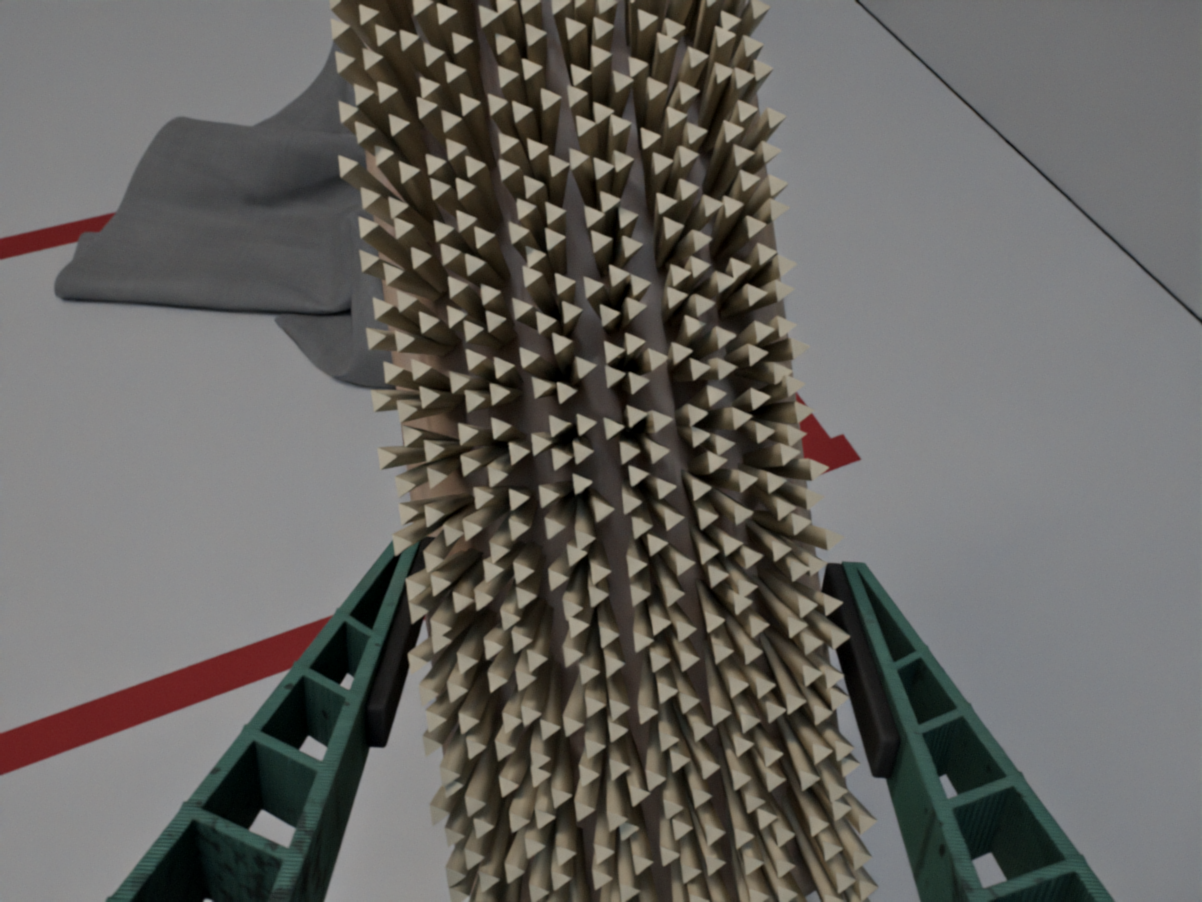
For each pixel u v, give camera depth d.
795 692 0.109
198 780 0.379
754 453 0.123
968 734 0.103
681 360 0.113
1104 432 0.509
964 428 0.505
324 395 0.492
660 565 0.118
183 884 0.085
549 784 0.115
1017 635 0.437
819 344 0.533
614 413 0.131
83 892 0.354
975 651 0.431
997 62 0.638
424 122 0.108
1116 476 0.493
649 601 0.116
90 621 0.415
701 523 0.109
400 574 0.120
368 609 0.118
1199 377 0.536
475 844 0.110
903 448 0.495
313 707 0.104
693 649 0.110
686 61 0.109
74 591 0.422
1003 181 0.625
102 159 0.586
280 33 0.672
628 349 0.109
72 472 0.457
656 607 0.114
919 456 0.492
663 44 0.108
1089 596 0.451
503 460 0.115
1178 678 0.430
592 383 0.131
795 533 0.108
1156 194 0.563
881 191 0.612
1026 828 0.094
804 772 0.107
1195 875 0.381
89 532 0.439
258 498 0.455
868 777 0.396
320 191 0.563
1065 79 0.595
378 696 0.102
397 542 0.108
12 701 0.393
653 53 0.123
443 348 0.126
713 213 0.110
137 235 0.546
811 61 0.691
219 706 0.397
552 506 0.131
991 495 0.481
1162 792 0.400
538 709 0.108
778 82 0.674
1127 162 0.573
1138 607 0.449
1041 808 0.093
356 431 0.481
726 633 0.114
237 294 0.513
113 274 0.515
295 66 0.651
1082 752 0.407
